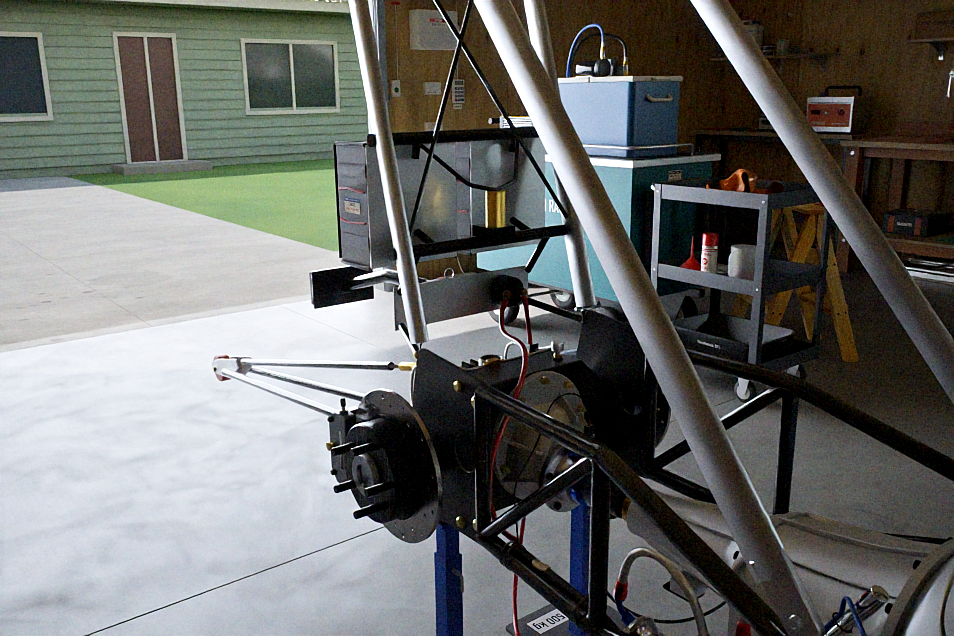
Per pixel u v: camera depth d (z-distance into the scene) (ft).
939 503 8.621
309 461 9.788
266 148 52.376
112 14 45.565
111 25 45.640
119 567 7.636
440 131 5.519
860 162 18.785
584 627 4.257
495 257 15.084
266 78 51.533
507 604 7.014
